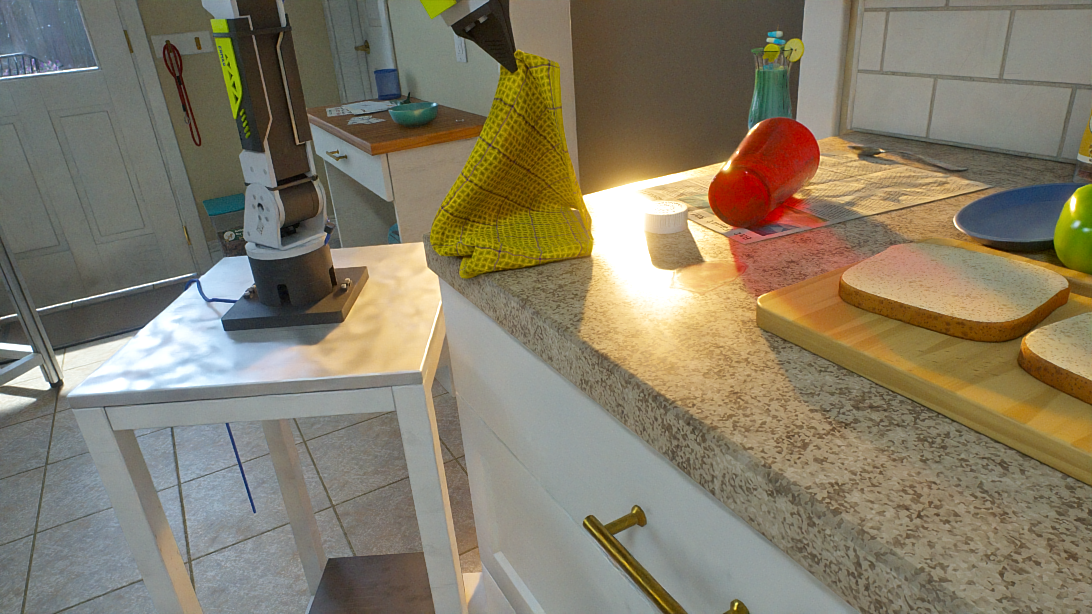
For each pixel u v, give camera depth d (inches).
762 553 14.49
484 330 25.68
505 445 27.31
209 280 38.47
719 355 17.24
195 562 63.05
